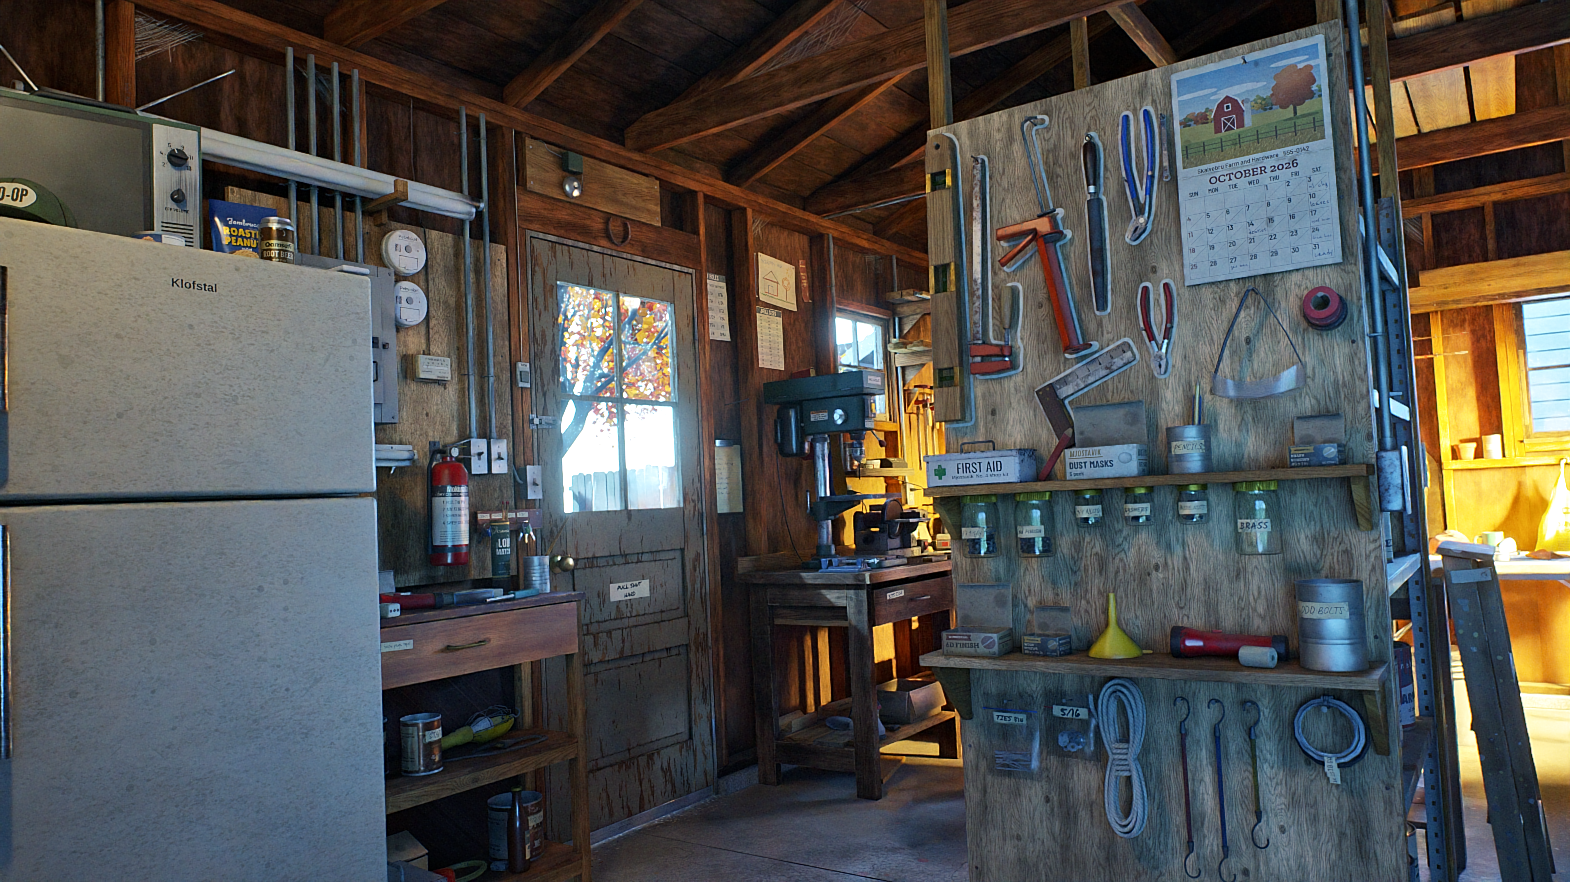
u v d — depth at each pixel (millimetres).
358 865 1995
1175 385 1930
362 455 2064
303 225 2765
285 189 2844
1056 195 2069
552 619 2972
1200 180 1900
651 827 3638
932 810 3678
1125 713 1974
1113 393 1997
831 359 4904
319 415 1996
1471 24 3417
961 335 2158
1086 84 3036
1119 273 1994
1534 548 4869
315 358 1997
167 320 1780
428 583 3003
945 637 2038
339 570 2007
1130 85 1987
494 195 3397
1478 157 5020
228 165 2720
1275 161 1827
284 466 1932
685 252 4081
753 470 4392
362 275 2120
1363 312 1753
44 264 1635
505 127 3382
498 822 2957
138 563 1716
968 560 2167
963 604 2117
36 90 1932
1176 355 1930
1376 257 1771
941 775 4134
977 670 2152
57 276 1648
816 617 4038
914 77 4244
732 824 3629
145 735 1706
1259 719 1817
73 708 1624
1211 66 1892
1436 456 5103
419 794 2594
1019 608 2101
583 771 3041
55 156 1888
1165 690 1932
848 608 3909
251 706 1851
